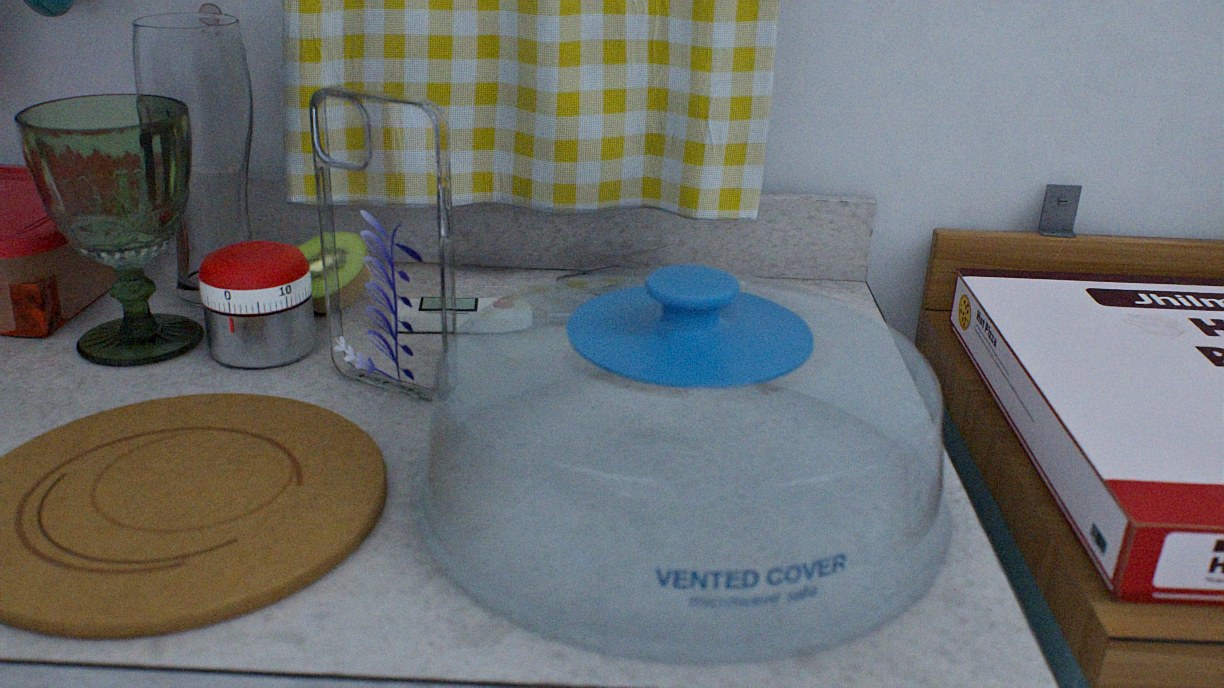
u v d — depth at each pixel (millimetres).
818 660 424
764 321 509
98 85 768
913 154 772
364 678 408
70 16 749
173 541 464
